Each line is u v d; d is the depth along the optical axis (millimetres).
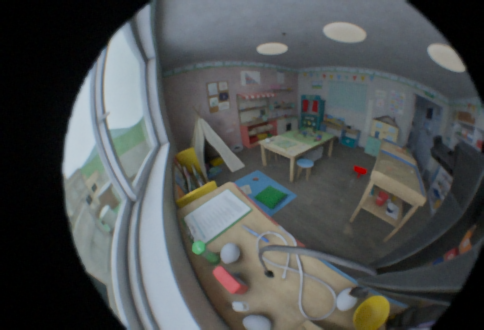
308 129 2749
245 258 367
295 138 2212
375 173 857
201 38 757
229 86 2367
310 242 1151
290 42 1381
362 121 2866
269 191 1674
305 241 1166
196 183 1268
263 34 1062
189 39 652
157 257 179
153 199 360
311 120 3737
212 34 761
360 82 2312
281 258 369
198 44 885
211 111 2375
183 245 379
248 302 236
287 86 3302
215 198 608
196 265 315
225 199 603
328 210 1482
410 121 1810
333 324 151
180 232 436
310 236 1210
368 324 101
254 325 145
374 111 2456
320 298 239
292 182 1956
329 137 2289
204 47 1052
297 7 420
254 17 596
